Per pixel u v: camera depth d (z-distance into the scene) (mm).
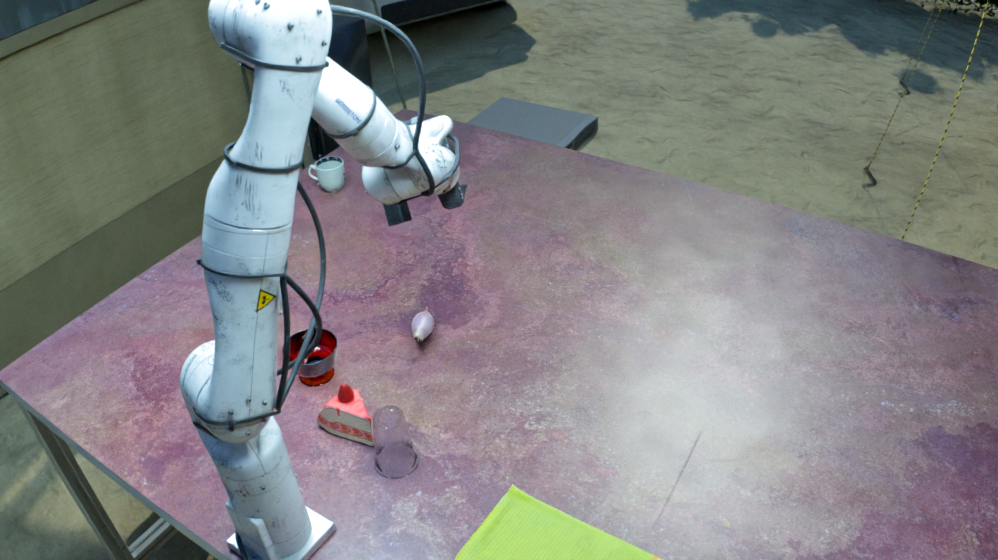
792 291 1480
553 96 4318
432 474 1150
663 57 4782
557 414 1242
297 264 1599
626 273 1542
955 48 5017
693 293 1484
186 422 1242
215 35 703
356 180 1877
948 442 1153
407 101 4322
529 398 1273
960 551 990
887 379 1275
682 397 1263
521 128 3810
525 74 4597
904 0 5925
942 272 1515
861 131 3925
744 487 1110
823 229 1652
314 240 1670
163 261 1624
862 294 1465
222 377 805
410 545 1049
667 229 1665
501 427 1223
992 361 1296
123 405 1274
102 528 1612
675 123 4009
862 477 1110
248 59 677
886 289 1476
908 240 3095
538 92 4368
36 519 2060
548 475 1143
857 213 3269
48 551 1973
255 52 673
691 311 1441
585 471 1147
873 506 1066
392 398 1281
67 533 2025
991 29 5418
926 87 4427
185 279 1568
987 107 4204
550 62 4742
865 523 1044
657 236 1645
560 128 3799
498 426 1225
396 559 1031
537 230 1675
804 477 1118
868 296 1460
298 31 678
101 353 1384
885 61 4756
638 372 1314
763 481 1116
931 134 3901
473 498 1113
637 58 4775
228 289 771
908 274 1513
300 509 1005
